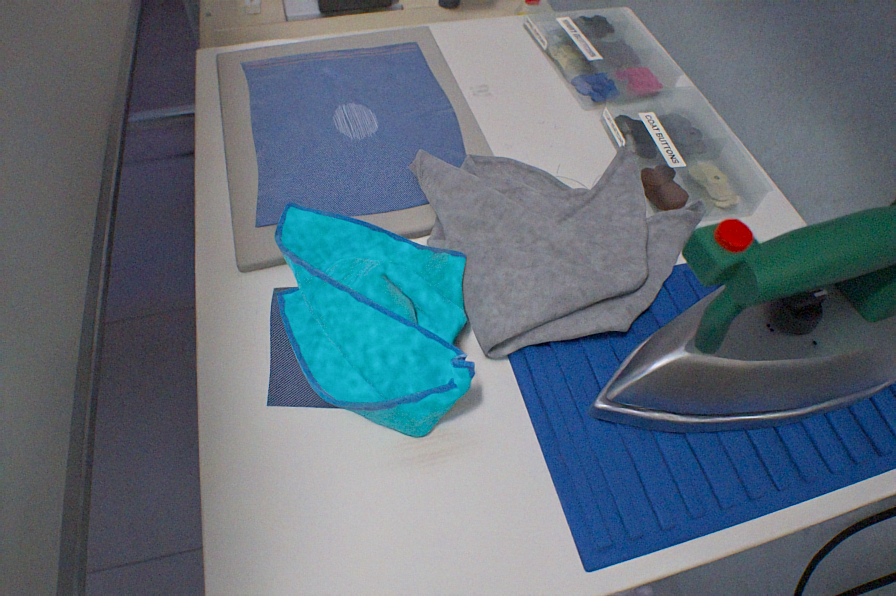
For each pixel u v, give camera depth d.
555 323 0.401
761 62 0.550
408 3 0.875
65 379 0.375
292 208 0.443
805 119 0.512
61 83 0.445
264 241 0.445
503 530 0.343
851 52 0.451
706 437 0.376
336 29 0.824
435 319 0.388
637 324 0.420
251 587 0.317
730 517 0.346
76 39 0.489
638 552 0.333
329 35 0.638
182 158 1.729
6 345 0.314
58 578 0.327
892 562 0.498
